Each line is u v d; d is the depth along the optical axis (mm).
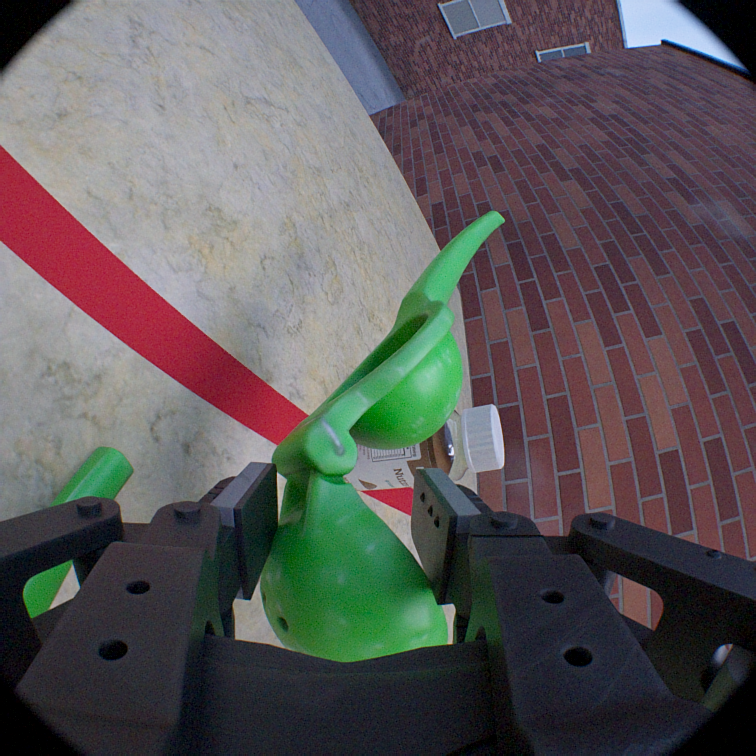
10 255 73
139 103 123
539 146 1444
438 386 104
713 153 917
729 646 356
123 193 119
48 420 84
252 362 187
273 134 241
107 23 94
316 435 88
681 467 620
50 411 85
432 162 1769
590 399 825
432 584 71
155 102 133
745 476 512
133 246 125
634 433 724
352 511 83
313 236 273
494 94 2007
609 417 777
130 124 120
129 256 123
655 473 651
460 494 76
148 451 120
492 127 1730
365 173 429
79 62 86
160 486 121
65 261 94
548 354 944
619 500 671
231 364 172
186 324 149
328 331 268
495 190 1405
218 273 173
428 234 711
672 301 806
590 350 884
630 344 828
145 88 125
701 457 600
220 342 168
